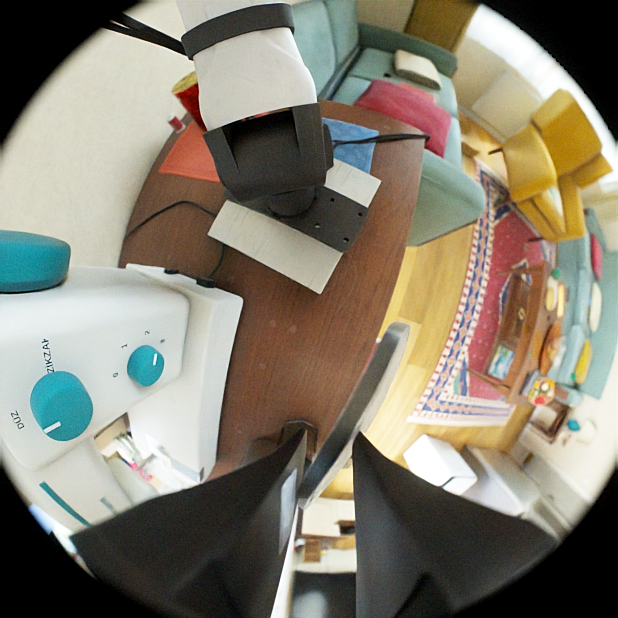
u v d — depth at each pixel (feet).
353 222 0.669
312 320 0.791
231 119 0.192
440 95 1.339
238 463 0.904
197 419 0.571
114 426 0.888
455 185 1.097
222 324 0.617
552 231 1.695
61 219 0.324
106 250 0.730
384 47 1.158
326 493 3.764
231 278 0.794
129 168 0.630
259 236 0.725
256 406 0.845
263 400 0.839
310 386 0.818
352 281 0.767
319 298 0.781
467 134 2.537
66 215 0.348
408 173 0.702
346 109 0.675
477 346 3.143
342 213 0.668
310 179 0.337
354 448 0.195
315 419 0.835
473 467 2.533
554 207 1.296
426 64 1.037
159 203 0.779
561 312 1.495
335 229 0.675
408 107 1.137
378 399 0.273
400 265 0.751
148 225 0.795
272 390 0.831
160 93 0.434
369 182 0.678
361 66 1.382
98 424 0.173
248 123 0.238
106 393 0.210
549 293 1.509
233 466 0.911
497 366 2.660
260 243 0.727
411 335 3.239
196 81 0.361
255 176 0.302
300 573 1.331
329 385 0.813
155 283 0.463
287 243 0.722
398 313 3.222
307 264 0.725
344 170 0.679
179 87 0.361
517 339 2.394
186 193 0.767
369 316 0.776
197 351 0.538
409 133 0.653
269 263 0.733
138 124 0.478
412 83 1.351
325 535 2.183
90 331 0.175
